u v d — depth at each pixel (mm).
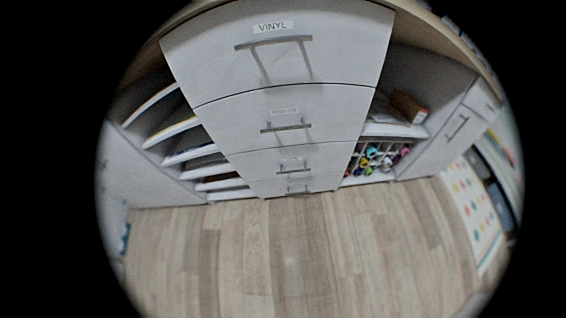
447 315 290
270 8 90
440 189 833
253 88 222
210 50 124
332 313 453
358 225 713
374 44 154
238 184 602
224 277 531
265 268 583
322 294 513
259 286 527
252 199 807
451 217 684
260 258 612
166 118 350
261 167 470
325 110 301
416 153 564
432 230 653
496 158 592
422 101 434
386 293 485
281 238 676
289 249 644
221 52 137
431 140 453
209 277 516
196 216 721
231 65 166
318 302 489
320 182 642
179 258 542
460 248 535
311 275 569
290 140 377
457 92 237
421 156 540
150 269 428
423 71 351
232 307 441
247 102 247
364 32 135
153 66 147
